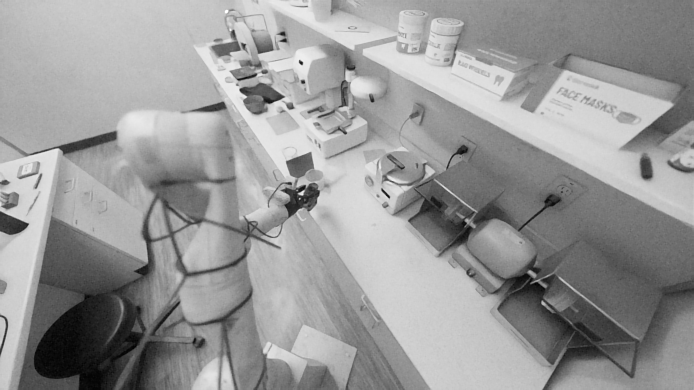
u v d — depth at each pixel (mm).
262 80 1726
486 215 912
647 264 574
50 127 2273
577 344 586
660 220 519
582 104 431
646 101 368
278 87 1616
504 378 602
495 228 667
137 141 239
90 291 1460
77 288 1395
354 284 995
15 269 867
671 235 516
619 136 411
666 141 417
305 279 1629
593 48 489
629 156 411
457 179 735
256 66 1841
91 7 1963
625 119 396
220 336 295
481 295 735
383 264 799
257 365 372
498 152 760
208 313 301
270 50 1823
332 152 1139
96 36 2077
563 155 425
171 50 2427
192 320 304
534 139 453
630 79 434
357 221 914
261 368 385
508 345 650
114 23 2089
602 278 533
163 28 2290
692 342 434
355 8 1012
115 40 2157
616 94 391
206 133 265
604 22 461
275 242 1815
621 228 584
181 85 2670
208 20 2447
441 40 615
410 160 913
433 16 740
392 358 1059
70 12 1918
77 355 939
